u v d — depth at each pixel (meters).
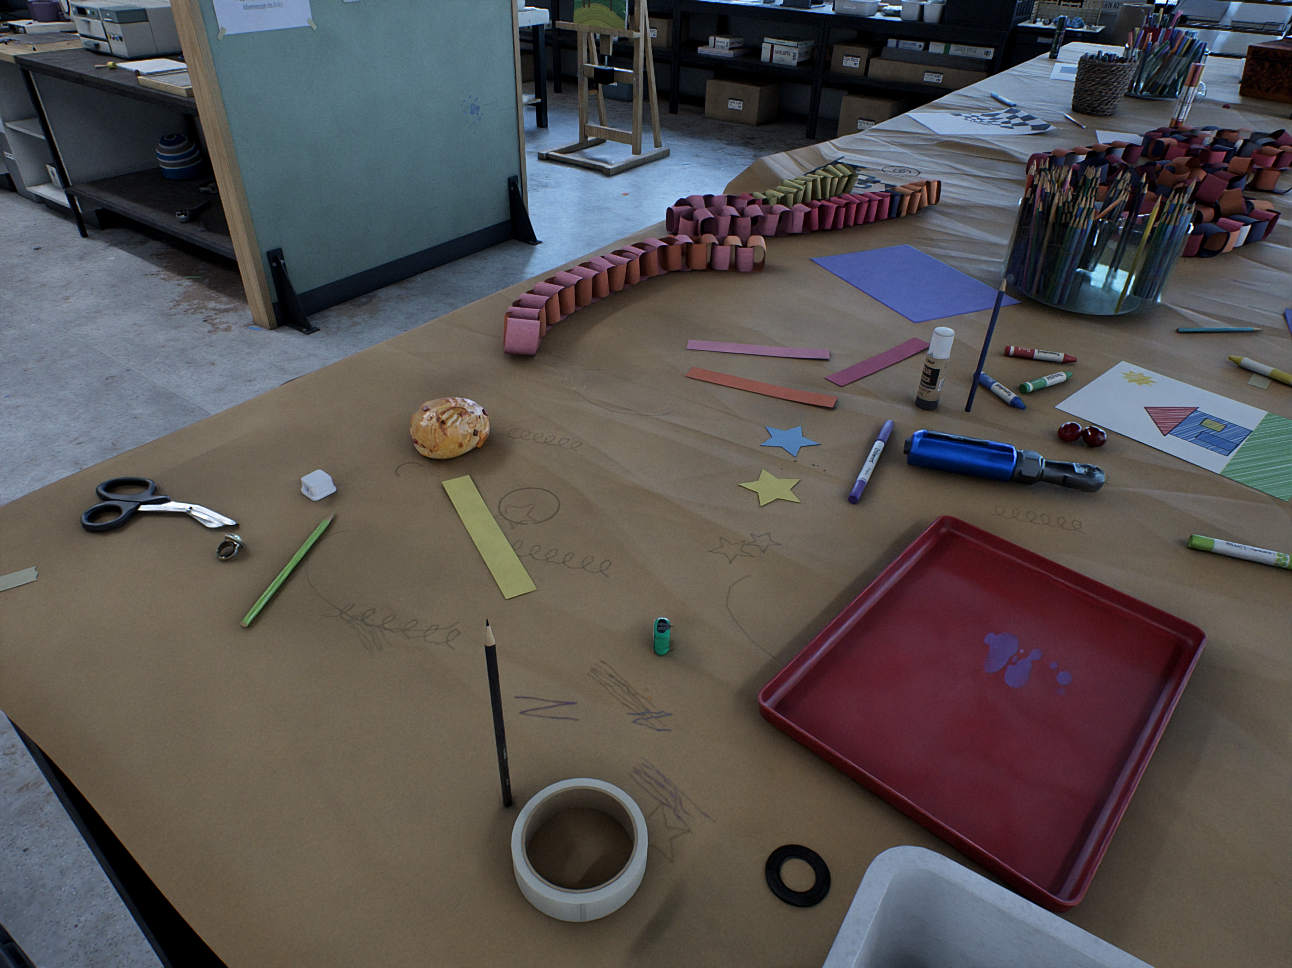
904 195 1.783
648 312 1.359
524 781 0.642
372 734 0.674
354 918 0.555
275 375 3.019
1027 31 5.078
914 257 1.594
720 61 6.254
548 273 1.485
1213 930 0.562
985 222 1.779
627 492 0.953
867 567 0.857
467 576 0.831
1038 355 1.244
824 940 0.550
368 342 3.252
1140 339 1.321
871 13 5.607
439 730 0.679
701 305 1.387
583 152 5.655
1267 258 1.639
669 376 1.182
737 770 0.655
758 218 1.675
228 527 0.884
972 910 0.471
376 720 0.686
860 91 6.025
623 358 1.224
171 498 0.923
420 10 3.354
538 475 0.976
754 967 0.535
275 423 1.055
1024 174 2.099
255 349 3.181
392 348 1.232
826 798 0.637
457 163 3.785
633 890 0.568
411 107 3.482
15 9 4.577
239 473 0.965
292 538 0.872
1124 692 0.724
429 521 0.901
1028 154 2.264
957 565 0.856
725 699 0.712
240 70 2.873
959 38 5.258
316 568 0.835
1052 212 1.337
